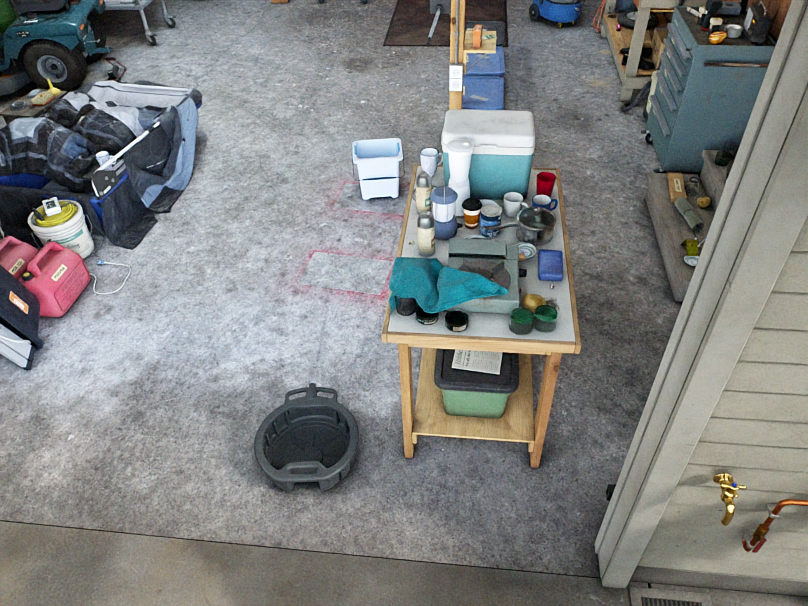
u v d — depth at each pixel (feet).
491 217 8.457
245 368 10.833
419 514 8.761
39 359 11.145
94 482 9.296
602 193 14.332
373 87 18.773
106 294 12.358
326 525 8.687
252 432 9.859
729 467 6.199
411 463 9.360
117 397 10.458
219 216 14.168
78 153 13.841
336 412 9.597
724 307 4.648
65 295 11.898
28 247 12.333
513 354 8.838
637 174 14.861
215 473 9.343
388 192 14.356
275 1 24.561
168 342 11.347
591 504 8.783
